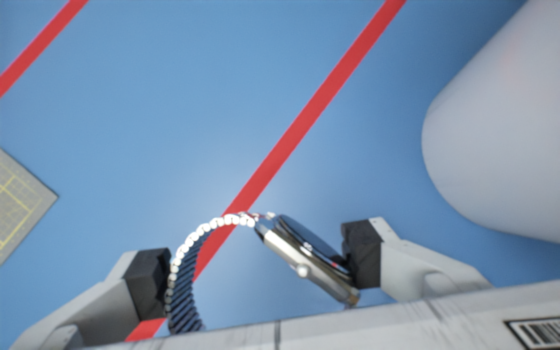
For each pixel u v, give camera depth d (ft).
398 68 1.268
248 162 1.229
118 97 1.291
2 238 1.206
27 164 1.260
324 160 1.219
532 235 0.899
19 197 1.230
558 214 0.678
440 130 1.030
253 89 1.276
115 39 1.334
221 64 1.298
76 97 1.298
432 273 0.257
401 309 0.188
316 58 1.287
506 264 1.135
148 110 1.278
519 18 0.701
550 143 0.588
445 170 1.043
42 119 1.288
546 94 0.570
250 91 1.275
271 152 1.231
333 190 1.199
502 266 1.134
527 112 0.623
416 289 0.277
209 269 1.169
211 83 1.286
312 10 1.322
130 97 1.289
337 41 1.296
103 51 1.327
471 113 0.831
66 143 1.268
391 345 0.164
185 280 0.340
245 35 1.315
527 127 0.632
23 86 1.314
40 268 1.192
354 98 1.254
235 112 1.263
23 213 1.219
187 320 0.335
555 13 0.558
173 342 0.184
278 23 1.318
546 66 0.565
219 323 1.138
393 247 0.289
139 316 0.310
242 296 1.150
